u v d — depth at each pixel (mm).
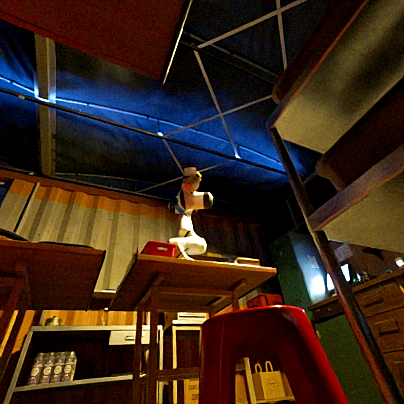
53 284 1007
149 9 337
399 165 365
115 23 346
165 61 389
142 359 2458
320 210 477
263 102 2790
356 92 626
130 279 1040
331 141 745
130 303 1281
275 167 3602
